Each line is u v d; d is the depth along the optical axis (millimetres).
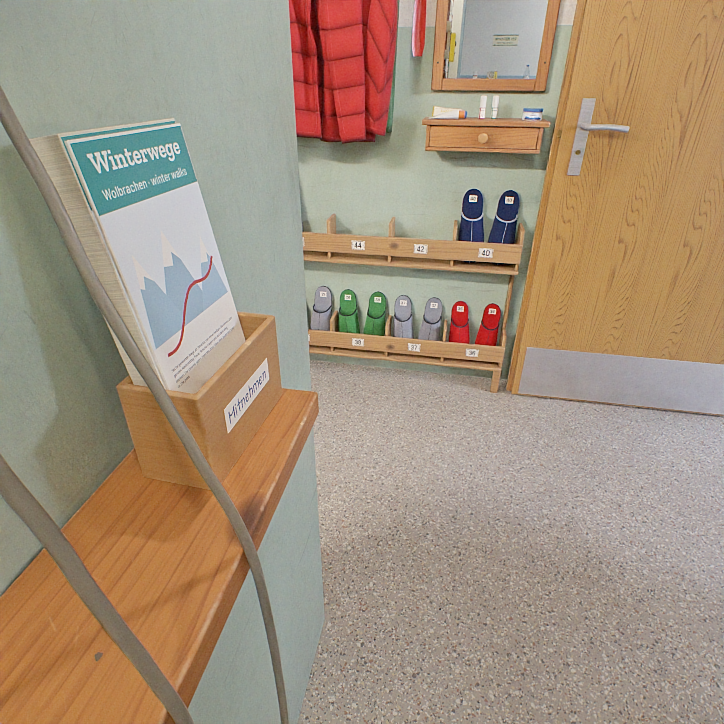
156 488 325
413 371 2222
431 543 1409
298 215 699
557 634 1182
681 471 1669
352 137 1601
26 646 236
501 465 1691
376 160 1808
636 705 1050
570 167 1582
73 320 294
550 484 1614
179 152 318
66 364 292
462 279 1974
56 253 277
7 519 262
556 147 1584
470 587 1289
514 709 1042
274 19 547
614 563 1354
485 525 1466
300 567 915
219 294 359
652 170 1547
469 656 1136
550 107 1623
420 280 2009
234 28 457
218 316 357
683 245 1639
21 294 257
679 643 1164
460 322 2042
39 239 264
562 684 1085
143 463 326
